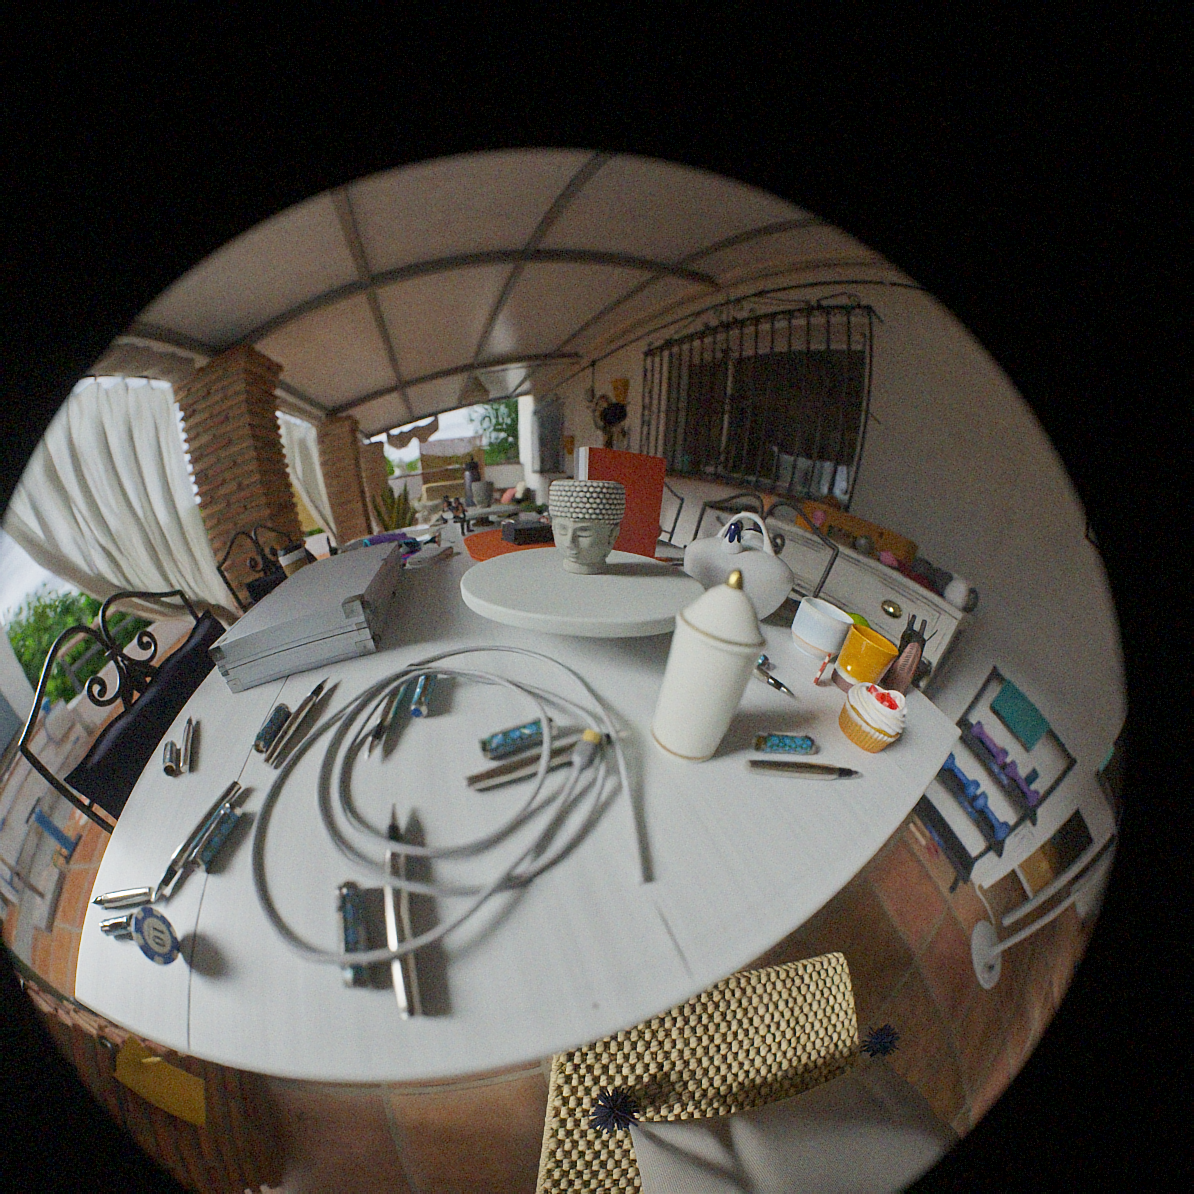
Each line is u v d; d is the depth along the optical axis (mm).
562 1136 186
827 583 838
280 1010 90
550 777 202
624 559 373
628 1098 204
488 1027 101
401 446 4039
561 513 269
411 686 277
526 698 242
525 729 215
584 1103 218
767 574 317
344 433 2226
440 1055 90
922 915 585
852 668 257
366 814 180
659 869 156
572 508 258
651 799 189
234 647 255
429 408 3531
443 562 608
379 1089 426
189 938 100
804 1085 178
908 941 544
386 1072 81
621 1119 178
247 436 756
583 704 255
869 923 641
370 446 3801
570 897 147
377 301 653
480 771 193
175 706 283
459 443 4935
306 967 110
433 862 160
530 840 166
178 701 290
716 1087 215
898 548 649
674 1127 156
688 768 205
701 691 169
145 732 221
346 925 118
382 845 149
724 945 123
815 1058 202
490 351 1945
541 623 240
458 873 156
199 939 102
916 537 689
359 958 104
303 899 136
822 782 190
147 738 223
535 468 4678
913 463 526
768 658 290
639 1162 125
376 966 117
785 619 416
